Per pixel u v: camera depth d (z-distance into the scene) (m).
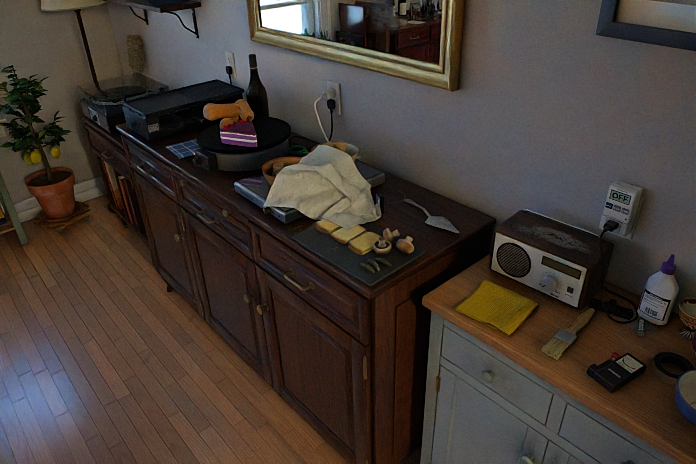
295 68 2.007
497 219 1.530
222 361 2.289
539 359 1.102
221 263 1.899
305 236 1.421
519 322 1.188
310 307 1.484
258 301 1.759
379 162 1.836
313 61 1.908
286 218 1.464
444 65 1.441
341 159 1.595
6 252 3.095
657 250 1.199
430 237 1.411
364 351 1.345
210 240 1.893
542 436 1.179
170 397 2.124
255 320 1.844
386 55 1.594
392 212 1.533
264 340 1.849
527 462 1.211
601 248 1.174
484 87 1.398
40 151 3.125
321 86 1.926
